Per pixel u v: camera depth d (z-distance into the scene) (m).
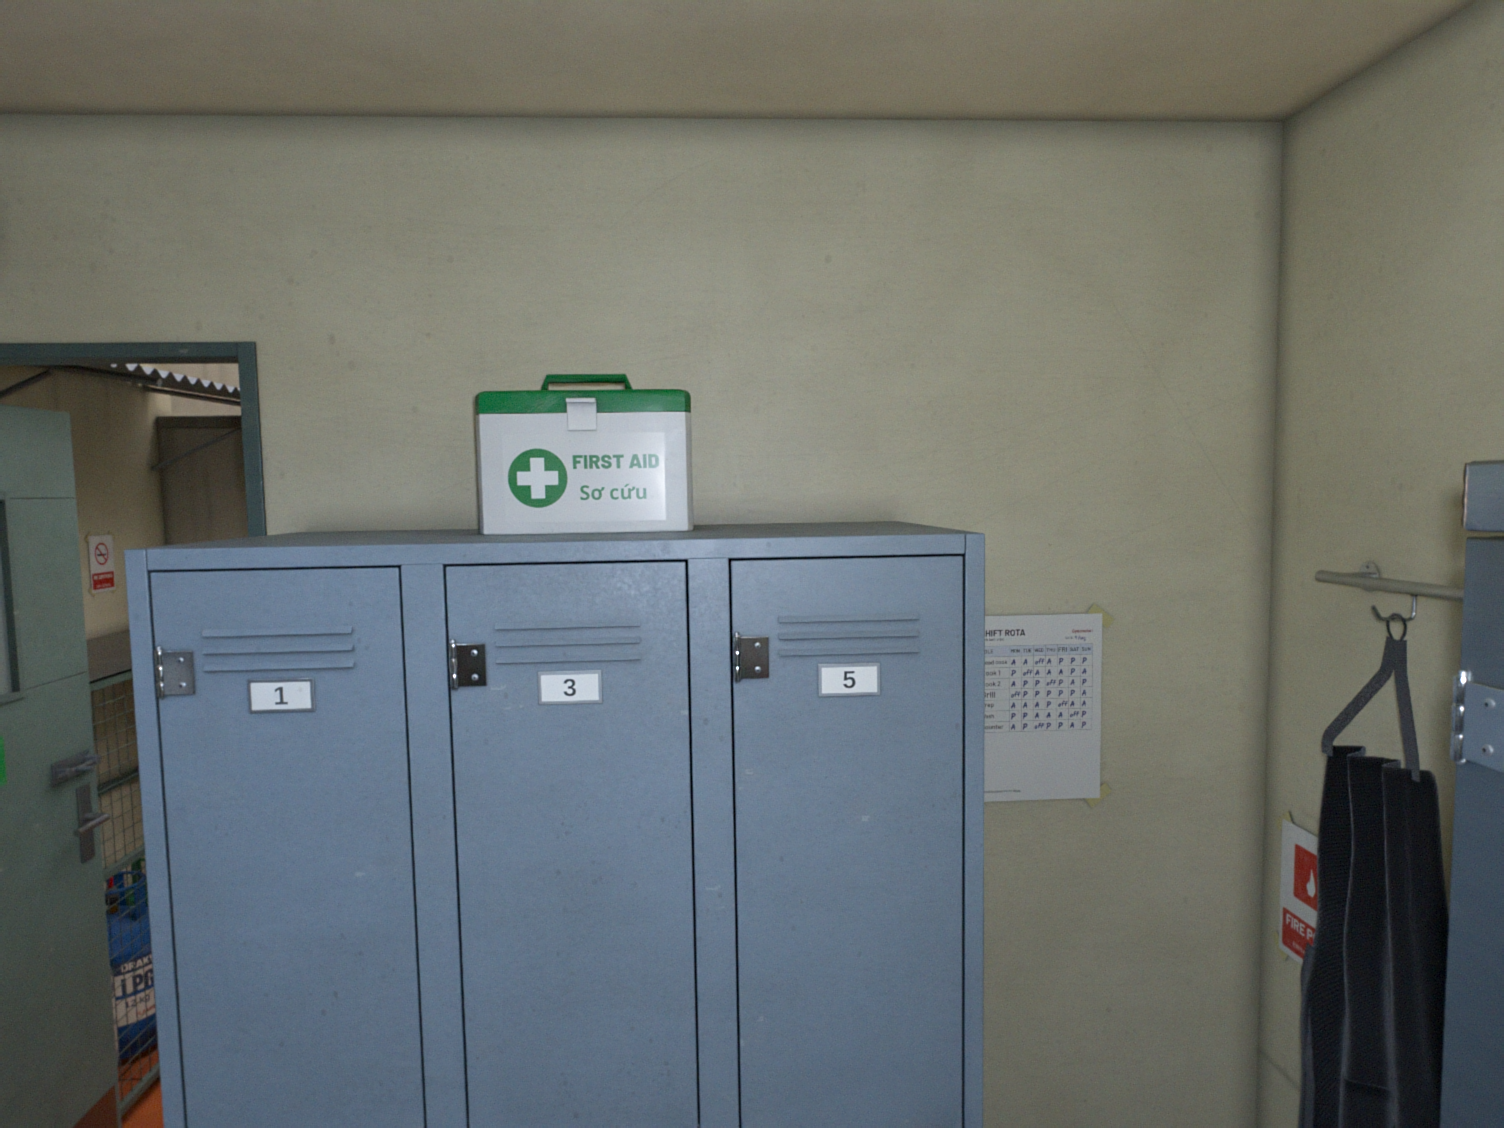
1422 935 1.133
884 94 1.374
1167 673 1.565
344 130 1.422
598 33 1.178
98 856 2.522
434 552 1.027
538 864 1.060
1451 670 1.192
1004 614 1.541
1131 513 1.540
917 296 1.492
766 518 1.506
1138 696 1.565
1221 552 1.554
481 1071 1.076
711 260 1.469
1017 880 1.578
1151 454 1.534
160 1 1.086
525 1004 1.073
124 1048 3.208
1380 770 1.190
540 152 1.441
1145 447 1.533
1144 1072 1.618
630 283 1.465
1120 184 1.497
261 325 1.437
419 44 1.199
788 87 1.345
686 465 1.240
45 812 2.321
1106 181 1.495
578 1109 1.085
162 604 1.015
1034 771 1.561
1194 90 1.378
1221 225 1.511
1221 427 1.537
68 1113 2.382
